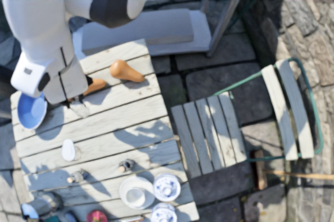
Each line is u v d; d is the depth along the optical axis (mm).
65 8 203
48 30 174
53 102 335
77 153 564
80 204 551
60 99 340
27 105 572
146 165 557
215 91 1318
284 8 807
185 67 1346
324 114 725
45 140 571
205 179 1235
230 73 1335
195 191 1224
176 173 553
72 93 347
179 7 1424
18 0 110
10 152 1273
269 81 641
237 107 1300
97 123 577
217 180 1232
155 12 1143
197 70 1342
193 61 1351
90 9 191
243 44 1369
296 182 1058
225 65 1345
